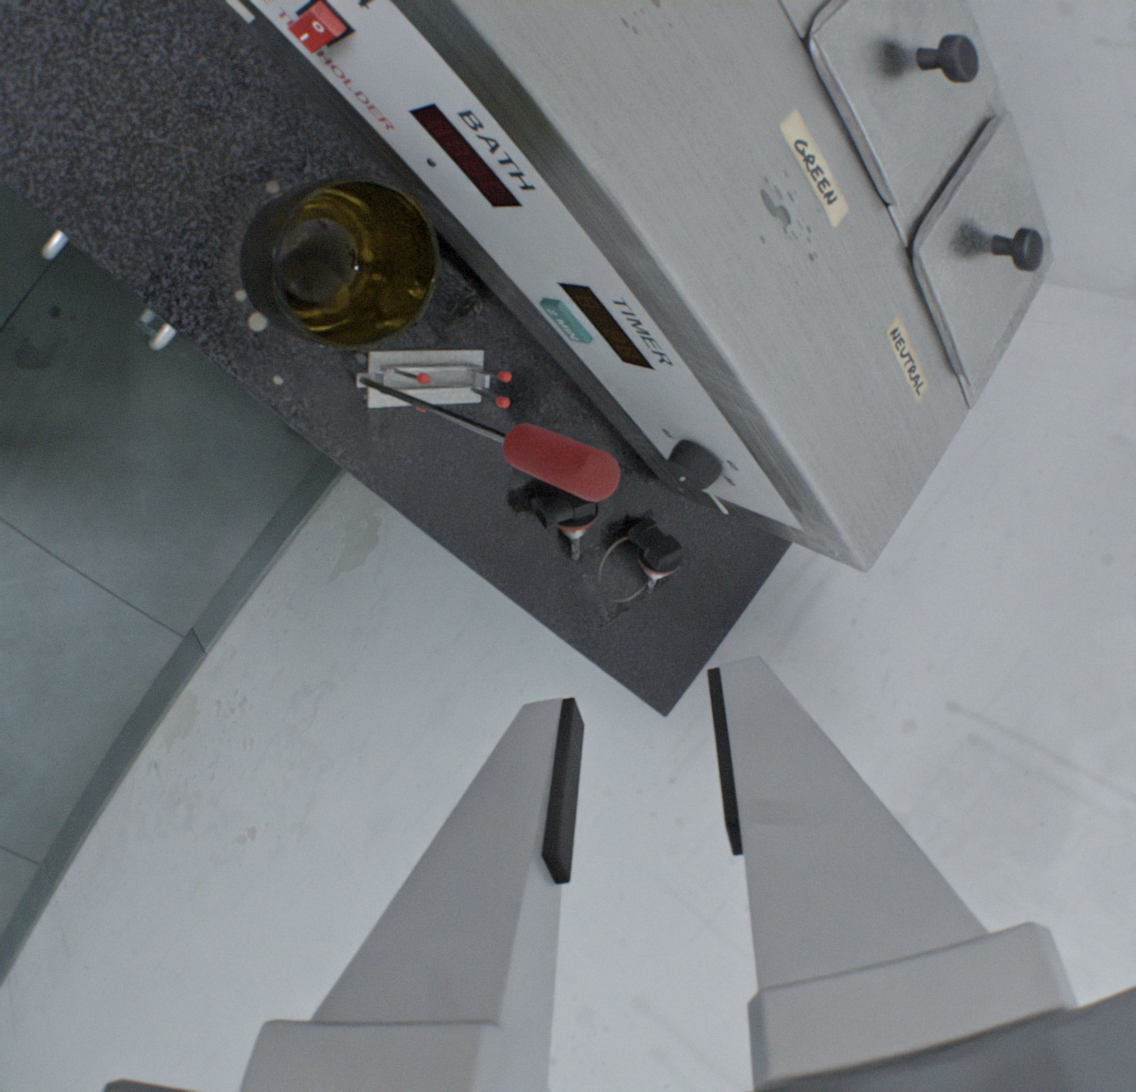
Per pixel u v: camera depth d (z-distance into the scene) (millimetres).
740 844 91
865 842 77
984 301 438
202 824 1008
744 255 331
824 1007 58
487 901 84
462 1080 60
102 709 1245
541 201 322
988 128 402
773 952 68
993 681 554
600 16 255
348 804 869
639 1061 538
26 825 1200
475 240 406
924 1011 54
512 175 316
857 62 319
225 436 1243
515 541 544
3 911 1200
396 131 341
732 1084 491
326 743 947
